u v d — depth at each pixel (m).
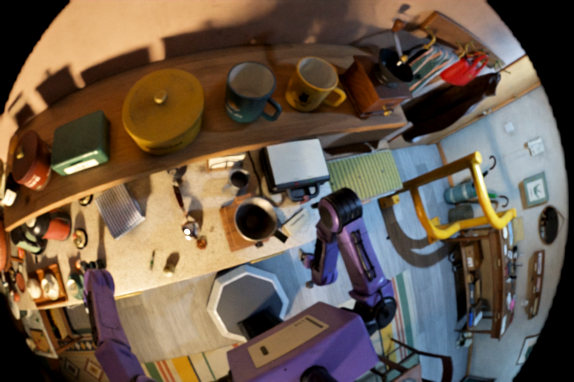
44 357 0.876
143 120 0.362
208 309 1.518
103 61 0.362
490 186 1.944
